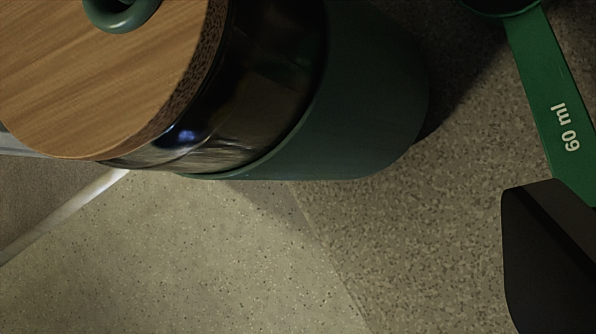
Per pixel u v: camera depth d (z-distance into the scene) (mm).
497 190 283
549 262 67
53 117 132
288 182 315
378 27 227
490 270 275
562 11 295
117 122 126
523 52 260
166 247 1310
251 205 1277
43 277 1389
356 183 304
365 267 292
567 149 245
